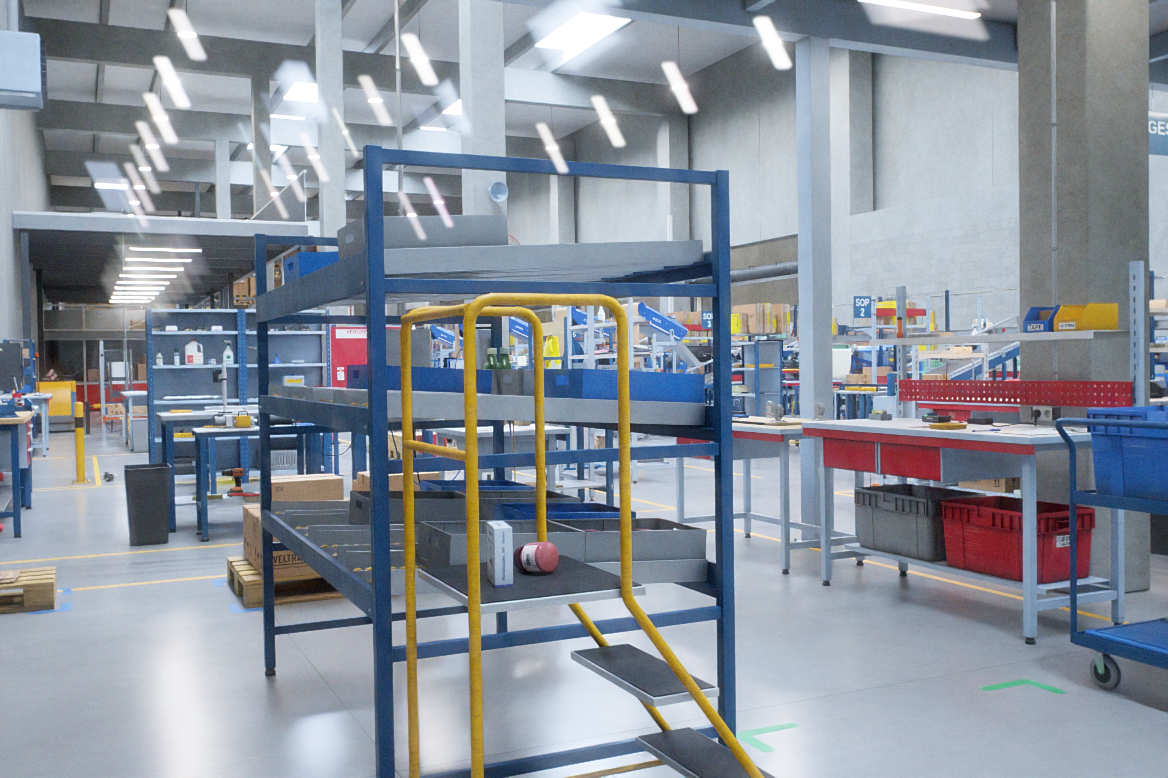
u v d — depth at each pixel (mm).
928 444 5110
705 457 7000
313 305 3296
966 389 5765
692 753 2740
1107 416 3966
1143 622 4166
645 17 6737
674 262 3143
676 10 6734
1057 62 5621
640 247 3095
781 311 18390
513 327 23073
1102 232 5518
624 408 2321
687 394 3186
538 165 2849
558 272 3251
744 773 2601
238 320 11814
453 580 2462
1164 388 8797
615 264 3063
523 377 3451
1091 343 5498
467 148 14111
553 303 2251
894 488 6055
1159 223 19952
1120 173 5567
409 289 2708
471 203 14023
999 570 5023
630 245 3082
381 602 2682
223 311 11750
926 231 25433
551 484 6460
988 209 23686
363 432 2749
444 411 2857
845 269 28154
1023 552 4690
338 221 22573
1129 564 5640
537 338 2747
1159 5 7535
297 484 5784
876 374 15119
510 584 2380
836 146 28361
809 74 7175
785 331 18416
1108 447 3972
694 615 3072
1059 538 4888
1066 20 5564
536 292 2853
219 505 7925
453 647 2771
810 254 7214
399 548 3272
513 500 3923
